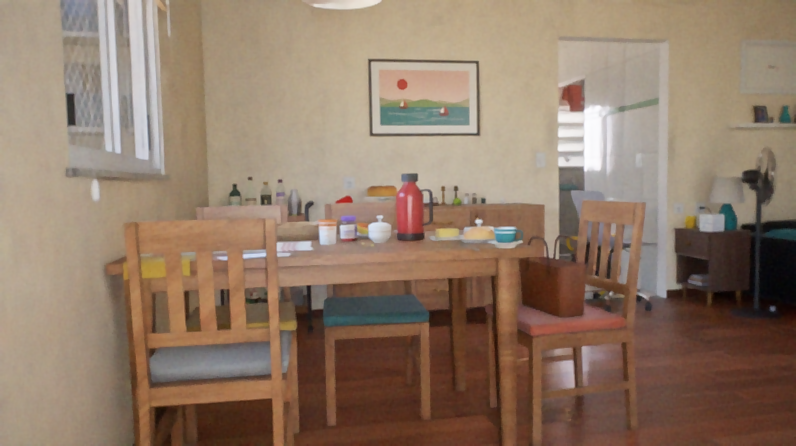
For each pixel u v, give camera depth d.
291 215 3.938
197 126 3.793
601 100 5.865
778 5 4.903
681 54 4.774
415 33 4.376
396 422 2.455
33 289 1.365
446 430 2.366
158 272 1.847
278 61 4.213
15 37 1.315
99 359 1.800
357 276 2.019
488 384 2.596
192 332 1.703
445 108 4.436
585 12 4.604
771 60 4.912
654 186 5.045
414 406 2.627
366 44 4.317
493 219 4.136
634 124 5.312
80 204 1.681
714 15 4.804
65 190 1.574
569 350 3.441
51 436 1.438
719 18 4.814
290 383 2.167
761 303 4.611
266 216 2.737
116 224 2.013
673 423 2.392
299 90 4.252
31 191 1.371
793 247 4.164
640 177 5.245
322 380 2.998
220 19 4.125
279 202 4.148
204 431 2.401
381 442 2.268
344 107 4.318
